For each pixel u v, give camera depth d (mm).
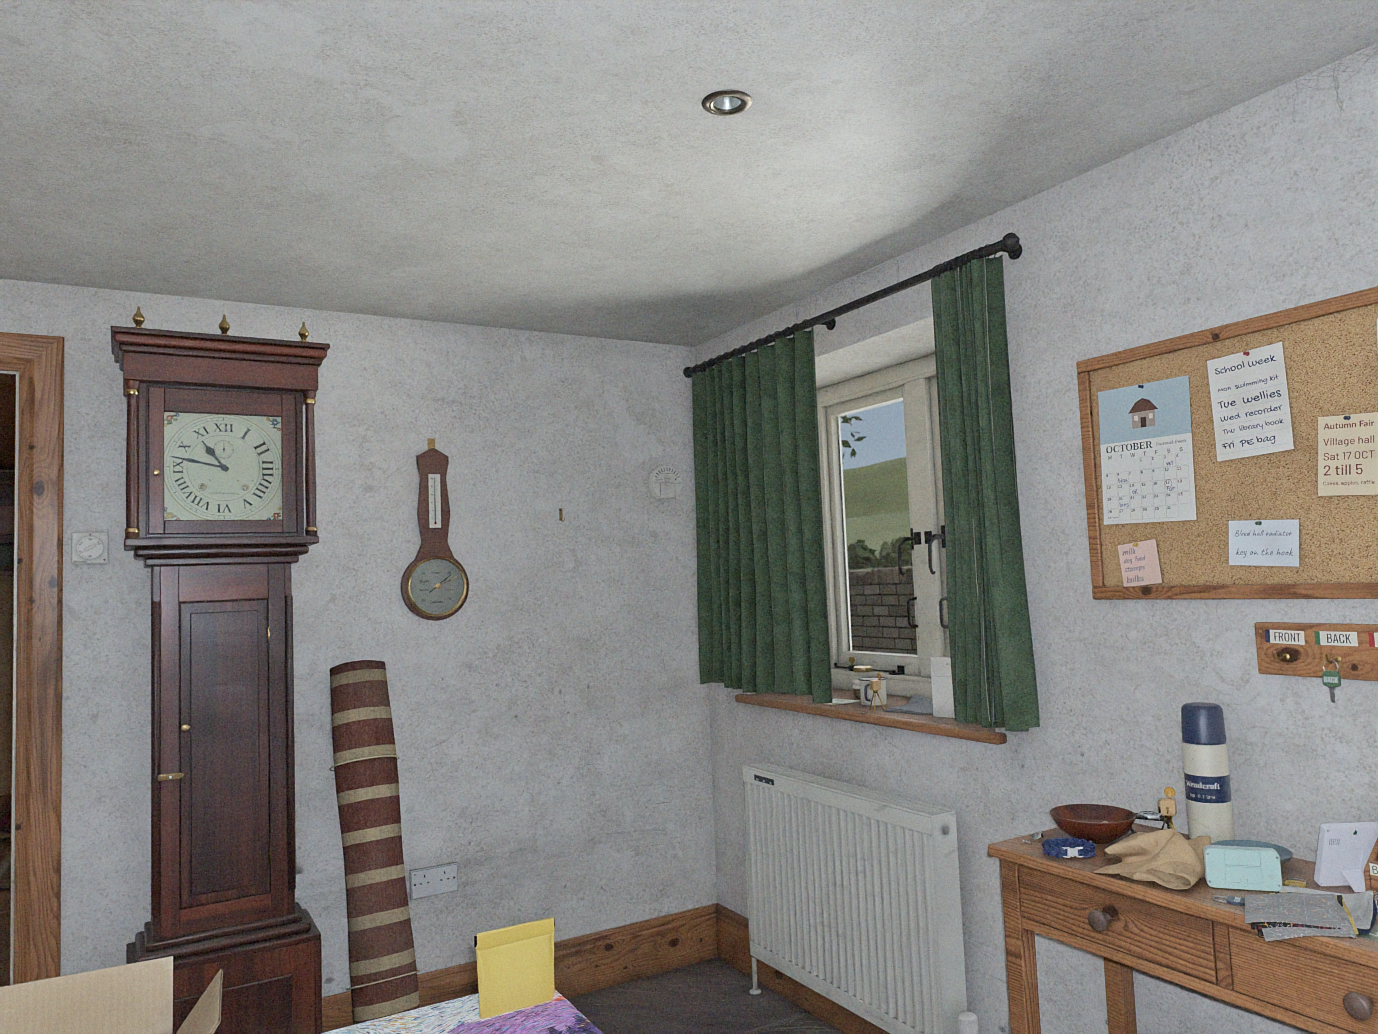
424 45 1561
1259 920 1470
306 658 2893
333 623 2940
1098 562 2126
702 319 3284
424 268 2646
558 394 3374
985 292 2326
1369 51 1683
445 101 1743
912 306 2656
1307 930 1426
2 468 6149
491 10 1473
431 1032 1325
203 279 2662
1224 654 1903
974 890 2460
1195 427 1942
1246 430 1852
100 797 2606
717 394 3369
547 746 3248
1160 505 2006
